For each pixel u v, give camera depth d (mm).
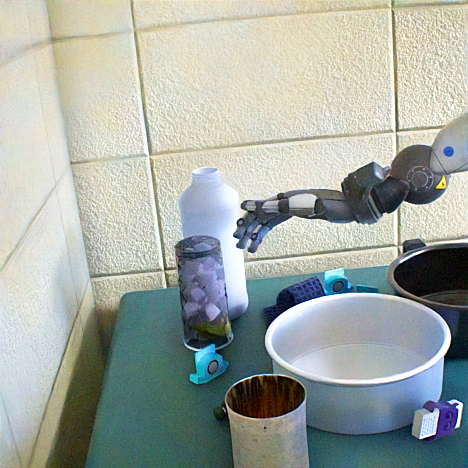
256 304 1096
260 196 1188
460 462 704
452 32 1113
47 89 1026
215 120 1140
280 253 1226
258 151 1162
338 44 1110
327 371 894
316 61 1117
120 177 1162
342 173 1184
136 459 759
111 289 1229
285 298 1005
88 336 1152
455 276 1061
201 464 743
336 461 728
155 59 1100
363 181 741
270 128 1150
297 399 717
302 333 925
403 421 767
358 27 1102
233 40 1098
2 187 763
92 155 1146
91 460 765
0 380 685
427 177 781
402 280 1023
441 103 1153
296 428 675
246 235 878
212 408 842
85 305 1156
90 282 1221
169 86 1116
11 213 788
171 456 760
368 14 1096
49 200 979
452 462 705
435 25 1108
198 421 819
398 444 744
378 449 740
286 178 1180
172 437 793
